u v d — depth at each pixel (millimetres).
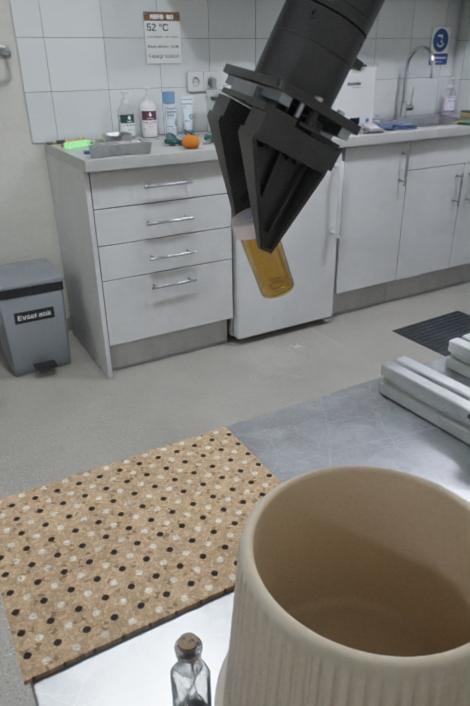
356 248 2949
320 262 2847
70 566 482
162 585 463
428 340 2843
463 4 3373
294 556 379
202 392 2432
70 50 2495
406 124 2856
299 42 399
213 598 457
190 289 2572
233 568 477
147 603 448
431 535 355
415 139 2818
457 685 246
